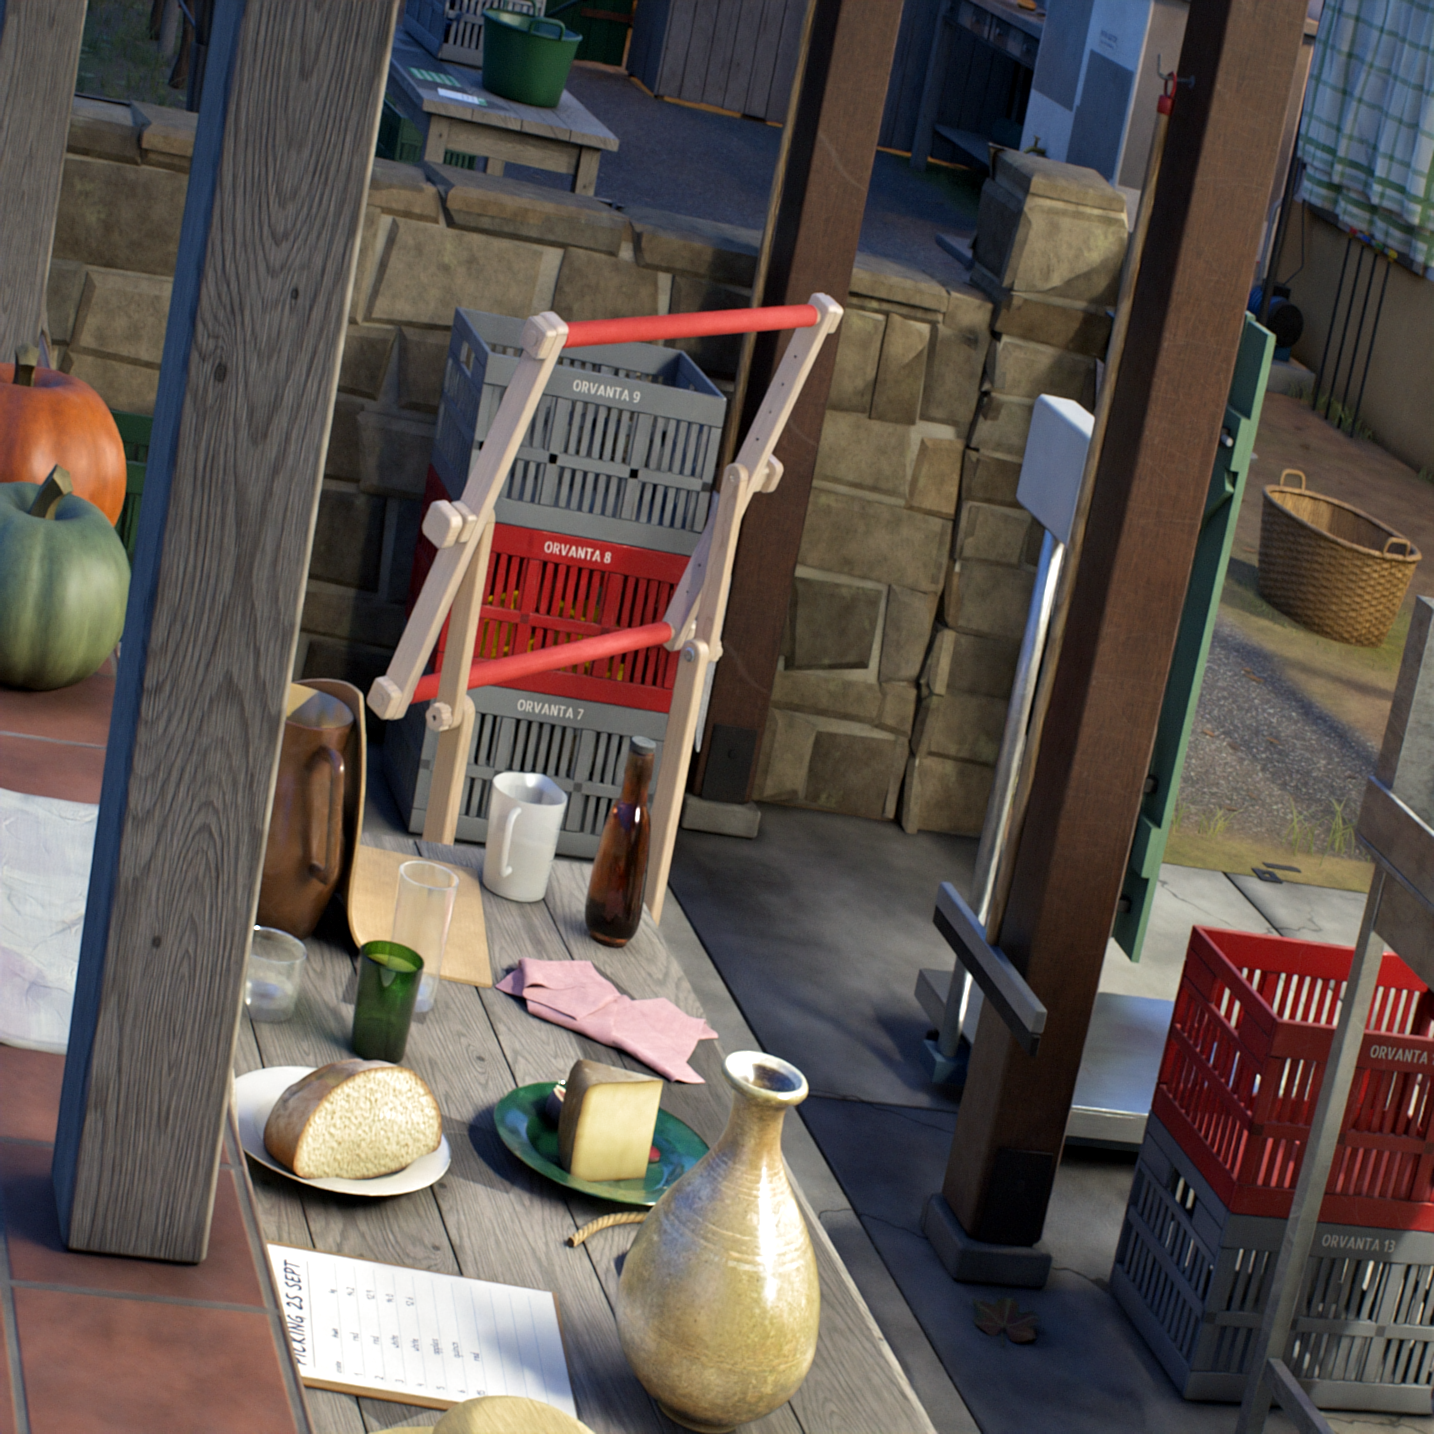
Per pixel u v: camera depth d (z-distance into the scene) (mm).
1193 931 5060
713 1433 2825
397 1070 3073
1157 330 4771
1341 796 8140
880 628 6939
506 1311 2919
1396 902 4393
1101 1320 5117
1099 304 6830
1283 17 4669
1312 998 5164
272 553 2154
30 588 3168
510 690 6218
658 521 6396
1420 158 10191
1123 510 4829
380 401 6481
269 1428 2122
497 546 6126
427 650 4584
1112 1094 5674
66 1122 2288
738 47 16265
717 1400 2761
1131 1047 5900
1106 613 4864
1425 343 12503
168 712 2164
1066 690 4959
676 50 16178
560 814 3821
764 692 6654
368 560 6553
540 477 6117
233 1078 2586
